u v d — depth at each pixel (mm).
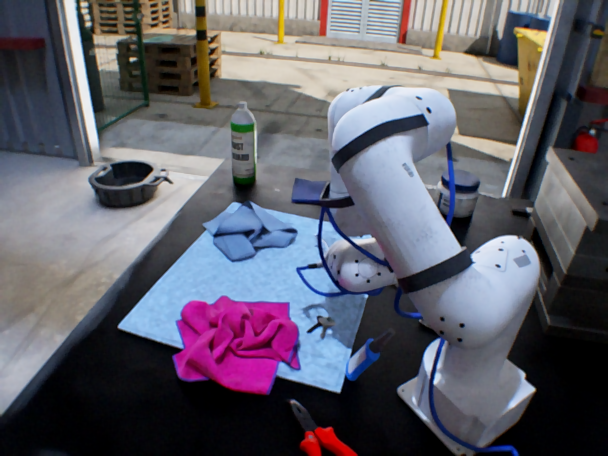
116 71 5829
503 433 593
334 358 696
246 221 954
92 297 2093
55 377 636
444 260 402
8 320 1924
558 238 763
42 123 3297
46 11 2784
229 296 807
